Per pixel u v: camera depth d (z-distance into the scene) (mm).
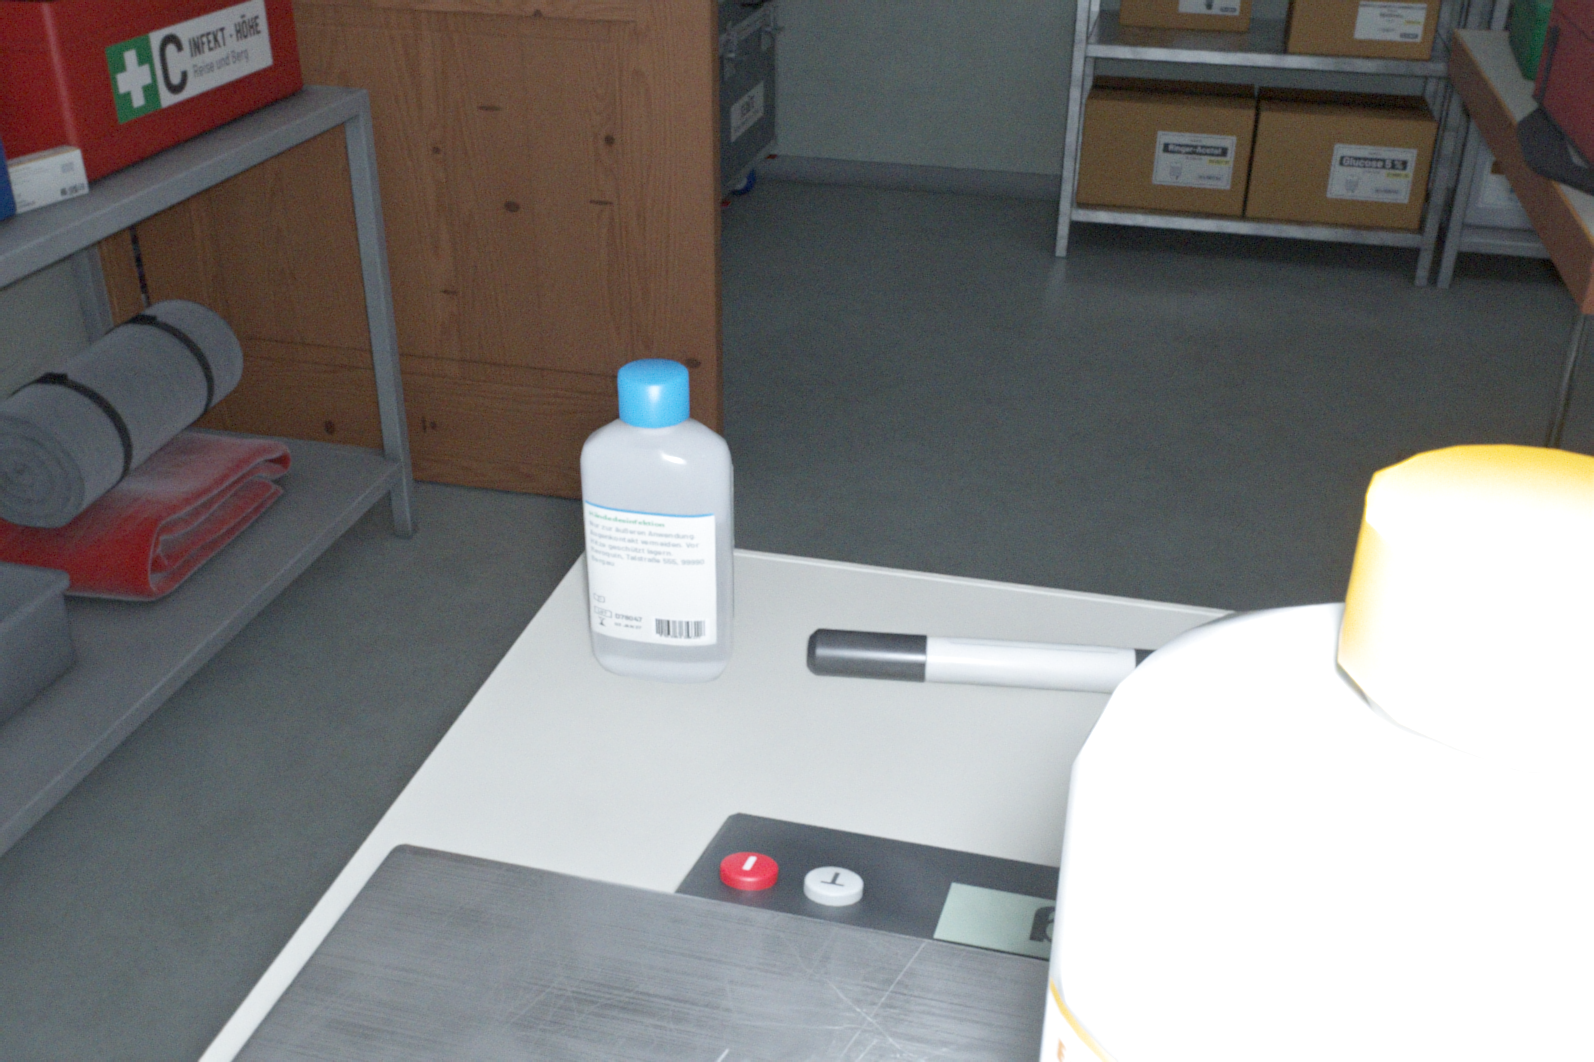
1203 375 3164
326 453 2474
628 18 2248
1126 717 163
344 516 2298
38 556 2048
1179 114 3647
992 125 4183
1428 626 136
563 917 394
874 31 4144
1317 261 3806
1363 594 144
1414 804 140
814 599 635
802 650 601
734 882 433
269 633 2270
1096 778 163
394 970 377
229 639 2040
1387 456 2837
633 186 2374
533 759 538
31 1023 1607
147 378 2125
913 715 564
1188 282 3661
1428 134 3535
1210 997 154
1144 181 3734
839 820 511
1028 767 537
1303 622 169
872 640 576
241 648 2234
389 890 402
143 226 2592
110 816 1901
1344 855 139
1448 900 134
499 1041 357
